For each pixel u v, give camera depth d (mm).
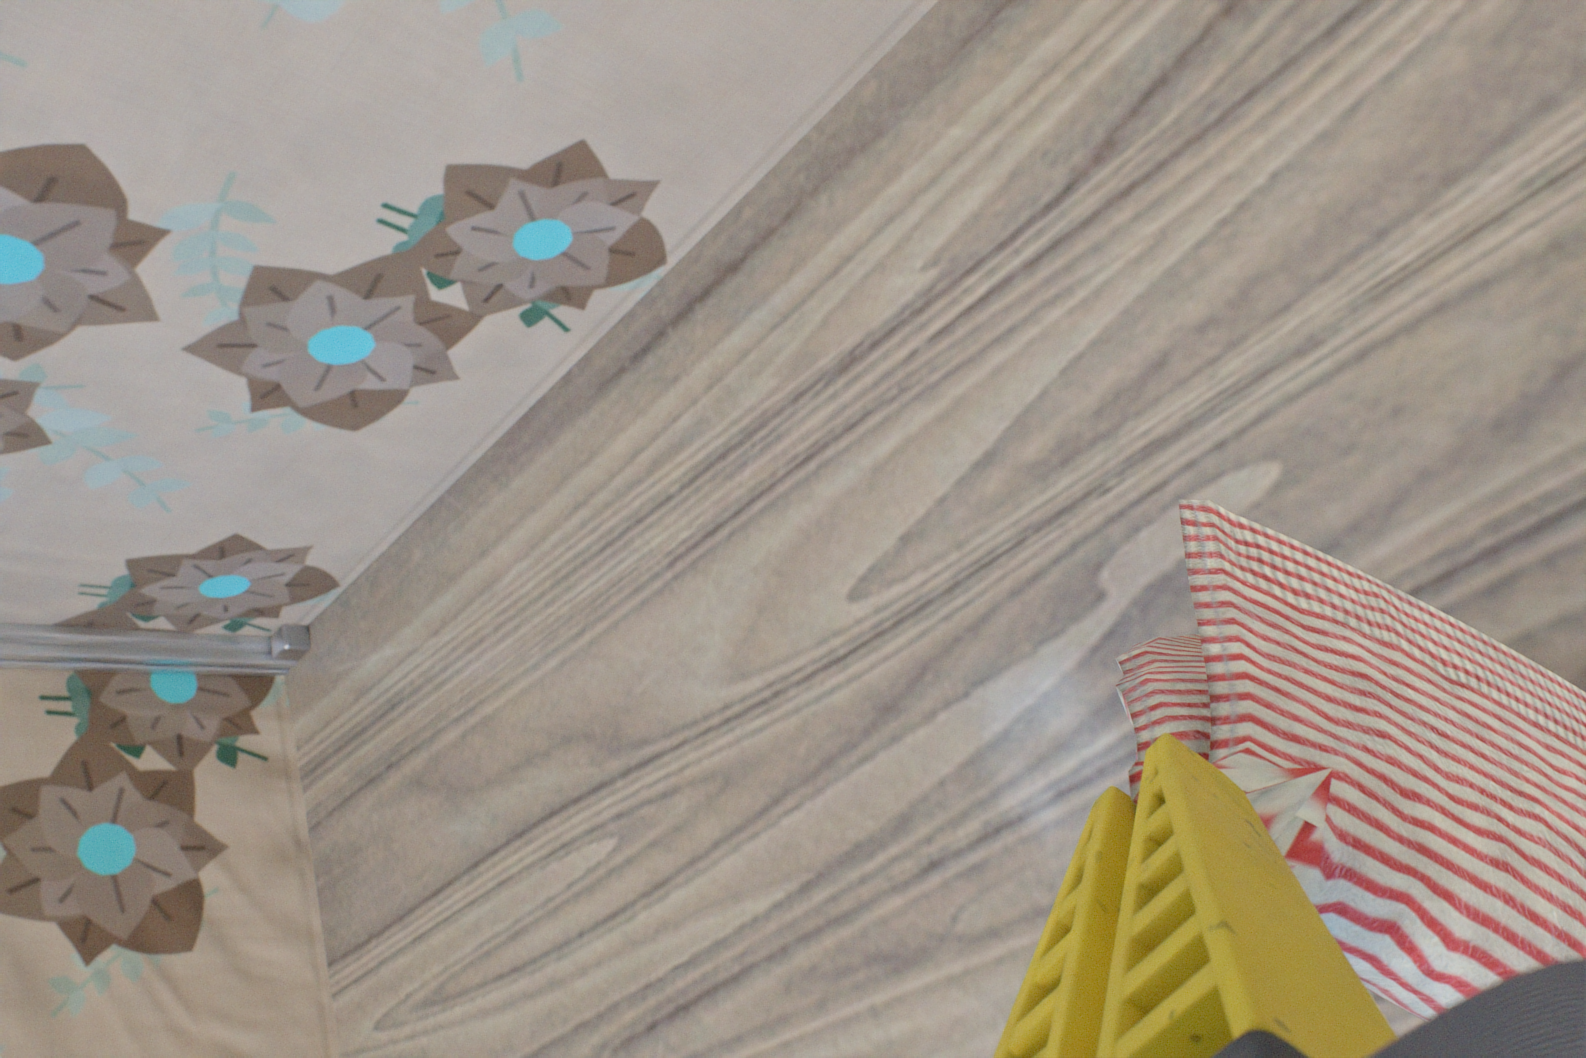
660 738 629
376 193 556
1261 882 130
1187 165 472
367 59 496
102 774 775
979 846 500
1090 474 485
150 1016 729
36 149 487
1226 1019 107
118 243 538
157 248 546
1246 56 462
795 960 557
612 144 574
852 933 537
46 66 459
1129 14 496
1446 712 195
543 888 677
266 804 836
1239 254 455
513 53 514
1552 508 382
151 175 513
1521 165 398
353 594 841
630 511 663
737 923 582
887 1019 521
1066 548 488
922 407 542
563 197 593
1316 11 446
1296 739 171
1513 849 178
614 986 632
